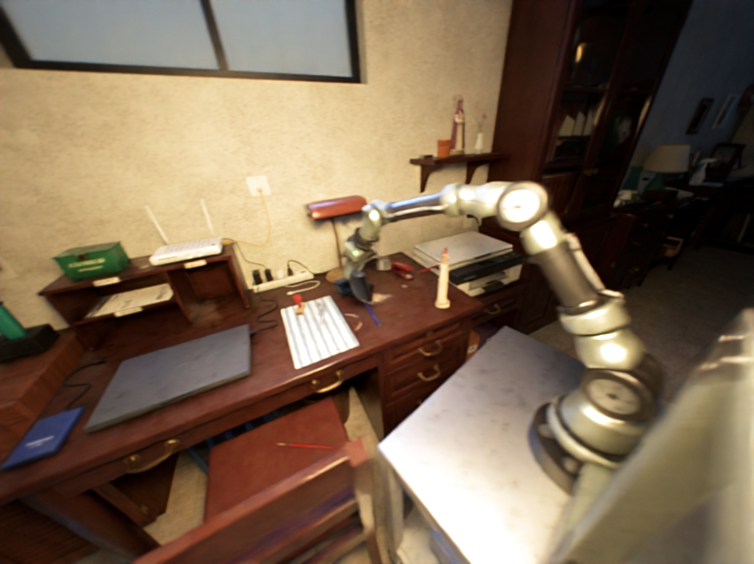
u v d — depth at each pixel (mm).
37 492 509
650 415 337
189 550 310
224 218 964
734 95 2418
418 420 565
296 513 384
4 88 634
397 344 824
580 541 262
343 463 385
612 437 379
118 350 787
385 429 1007
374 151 1116
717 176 2539
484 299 1200
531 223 375
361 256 646
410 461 494
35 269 790
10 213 721
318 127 980
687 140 2427
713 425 152
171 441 594
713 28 1874
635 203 1865
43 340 768
